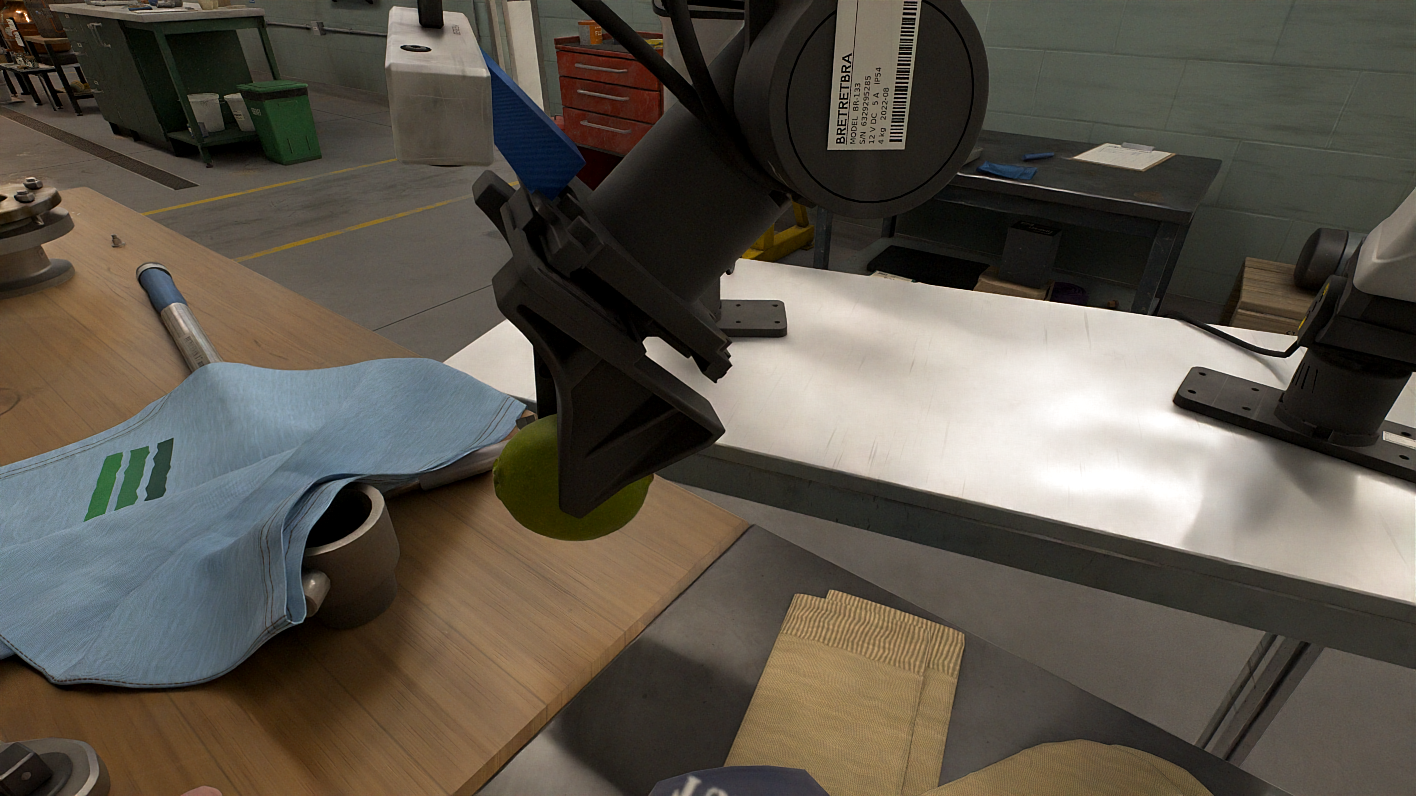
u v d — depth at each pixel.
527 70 6.036
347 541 0.328
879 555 1.635
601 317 0.224
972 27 0.169
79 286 0.729
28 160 4.828
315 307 0.684
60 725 0.313
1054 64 2.523
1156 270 1.961
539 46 4.021
